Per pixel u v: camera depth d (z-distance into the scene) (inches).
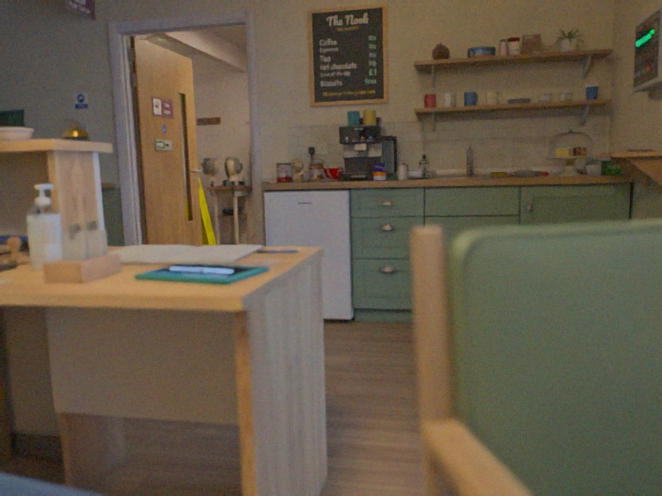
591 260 26.03
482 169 155.14
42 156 73.47
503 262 25.38
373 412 91.34
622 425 25.92
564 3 145.75
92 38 173.54
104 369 63.38
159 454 79.48
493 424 25.28
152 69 186.61
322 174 150.47
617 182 126.07
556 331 25.51
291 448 56.36
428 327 25.90
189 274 49.51
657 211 112.43
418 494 68.05
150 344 61.75
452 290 25.89
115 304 45.34
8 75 181.14
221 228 314.74
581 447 25.67
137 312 61.53
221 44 266.55
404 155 159.00
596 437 25.75
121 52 172.86
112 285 48.56
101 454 72.76
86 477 69.81
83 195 70.03
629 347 25.96
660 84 107.52
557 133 150.10
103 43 173.03
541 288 25.55
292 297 56.57
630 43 130.05
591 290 25.86
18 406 79.71
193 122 215.96
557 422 25.48
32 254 57.42
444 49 147.26
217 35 260.93
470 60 144.12
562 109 149.31
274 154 166.90
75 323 63.32
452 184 133.40
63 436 66.61
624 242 26.45
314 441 65.63
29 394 79.04
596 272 25.98
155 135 188.59
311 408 64.21
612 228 26.54
